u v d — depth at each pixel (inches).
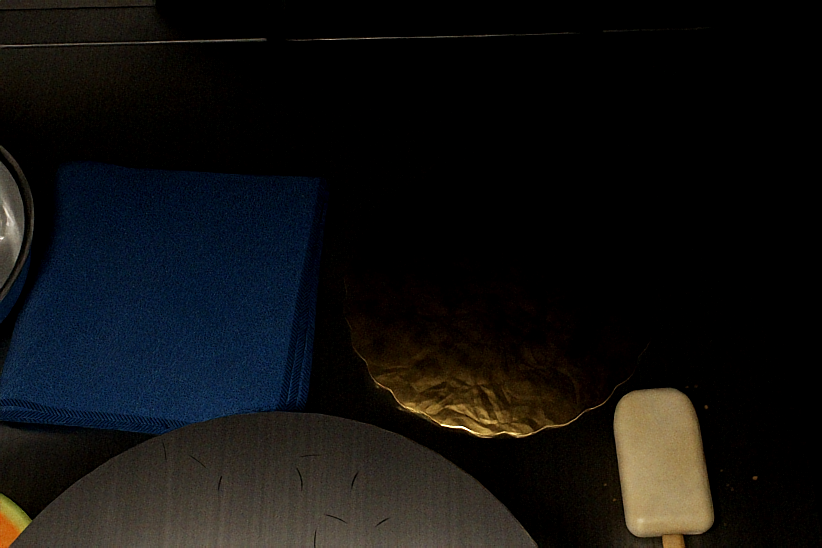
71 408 29.36
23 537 23.32
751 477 28.31
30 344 29.77
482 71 34.06
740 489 28.19
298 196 31.99
